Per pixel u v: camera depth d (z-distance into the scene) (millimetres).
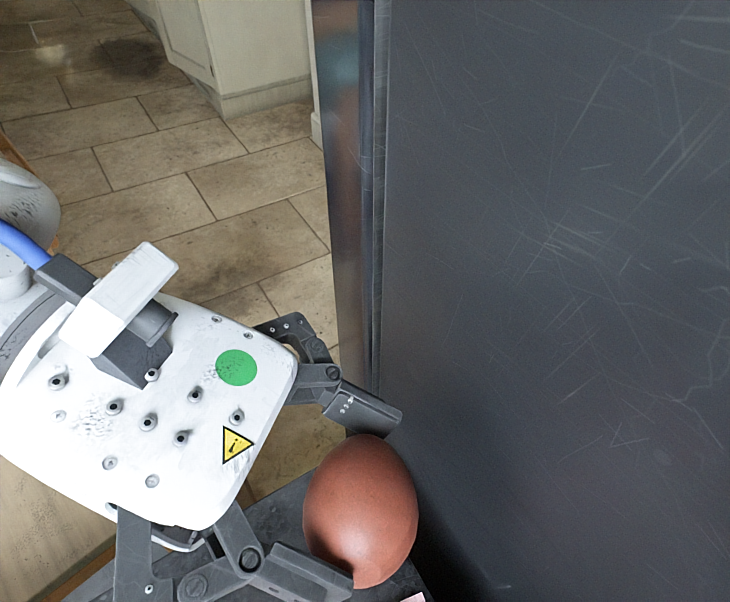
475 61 169
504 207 184
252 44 2451
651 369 156
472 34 166
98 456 203
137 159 2355
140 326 195
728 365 135
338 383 282
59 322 213
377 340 363
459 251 222
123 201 2141
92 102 2702
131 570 200
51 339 218
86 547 515
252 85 2574
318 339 293
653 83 123
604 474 197
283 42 2522
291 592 213
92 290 176
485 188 190
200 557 365
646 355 156
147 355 224
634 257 145
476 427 277
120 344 211
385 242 285
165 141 2463
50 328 211
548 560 267
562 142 151
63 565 505
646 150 130
